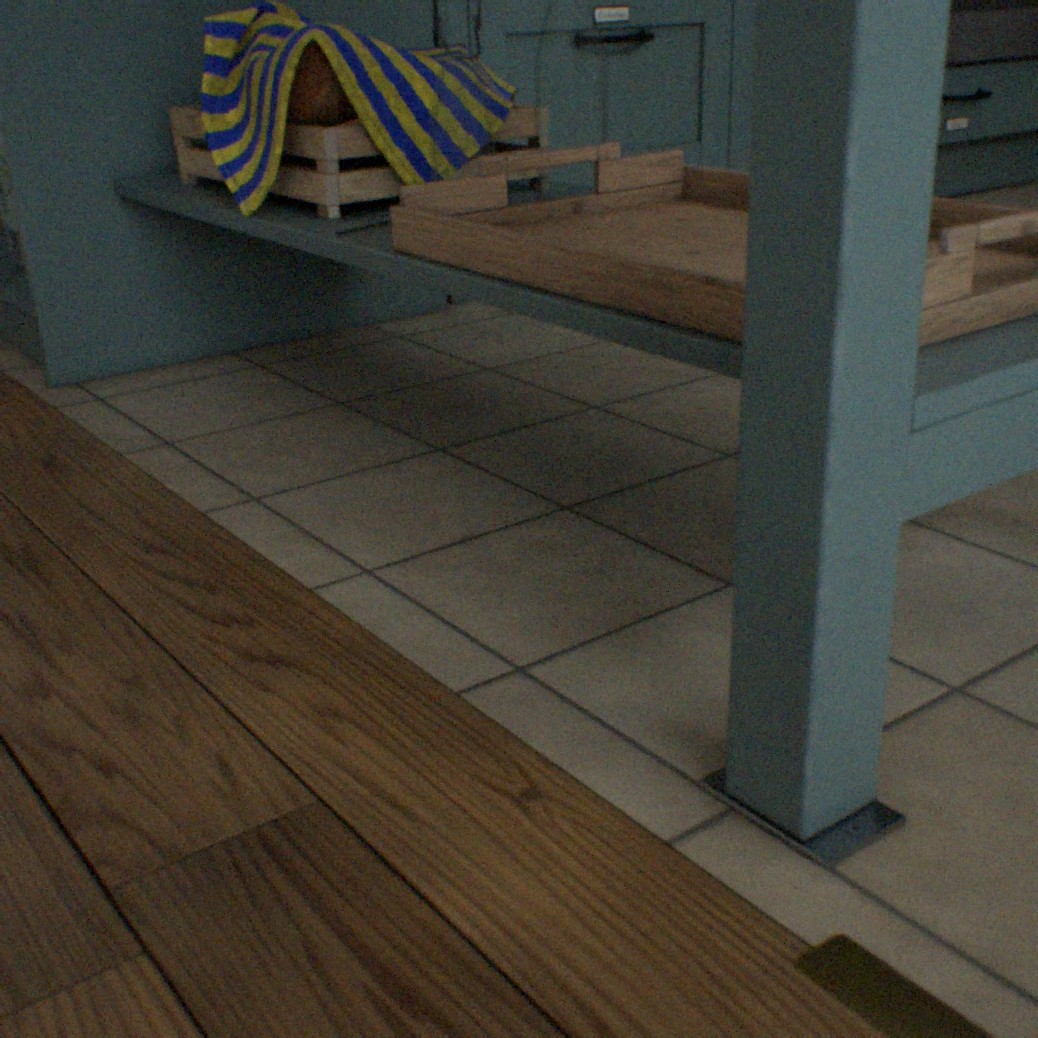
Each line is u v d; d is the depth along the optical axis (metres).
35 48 1.372
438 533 1.067
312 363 1.560
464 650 0.879
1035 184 2.678
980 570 0.972
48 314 1.463
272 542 1.059
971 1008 0.563
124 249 1.494
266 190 1.188
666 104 1.961
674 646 0.875
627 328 0.797
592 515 1.093
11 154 1.389
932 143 0.559
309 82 1.137
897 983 0.575
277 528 1.086
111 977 0.596
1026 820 0.686
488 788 0.728
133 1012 0.576
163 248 1.522
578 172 1.888
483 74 1.301
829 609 0.617
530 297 0.871
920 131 0.552
